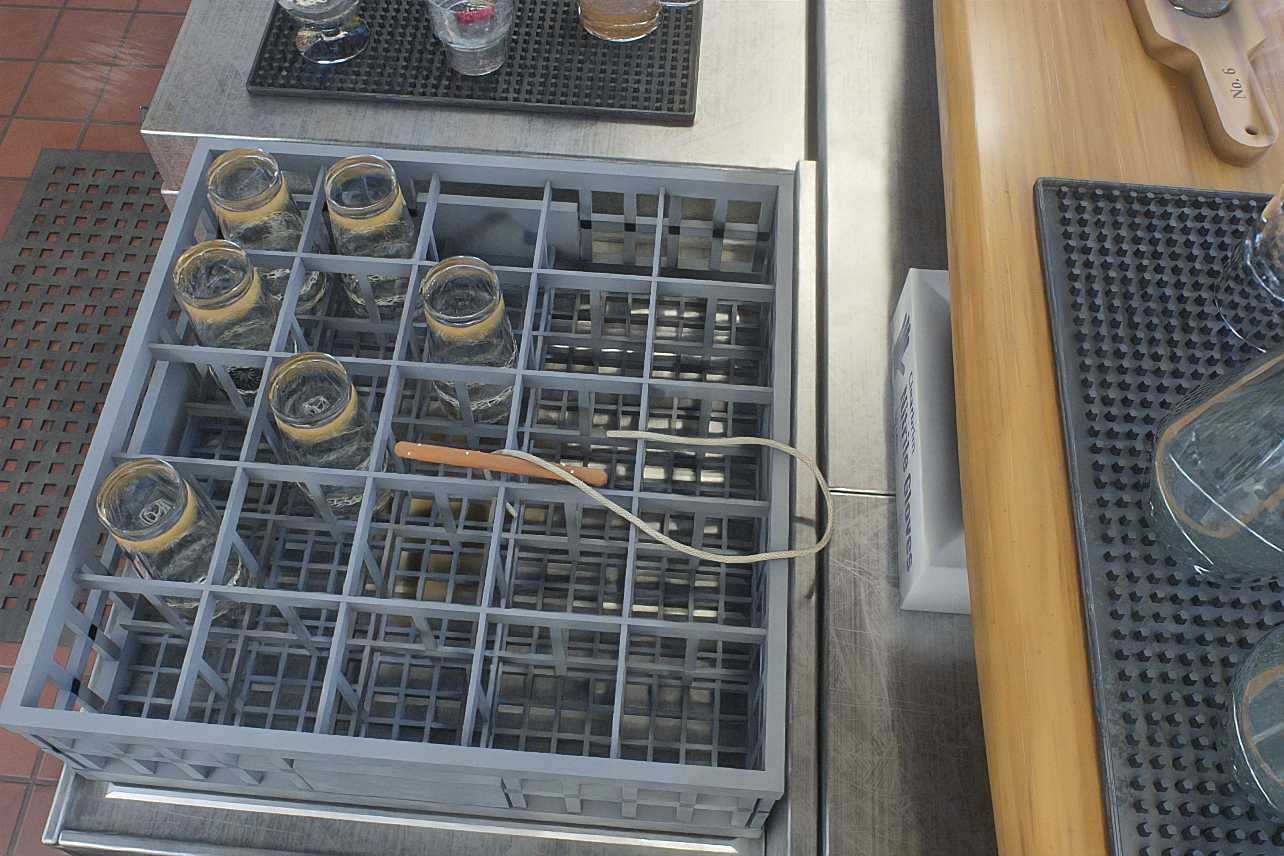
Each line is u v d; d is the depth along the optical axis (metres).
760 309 1.075
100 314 1.998
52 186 2.146
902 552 0.807
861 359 0.904
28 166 2.170
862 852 0.724
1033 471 0.659
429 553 0.949
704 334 0.991
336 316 1.061
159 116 1.085
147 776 0.842
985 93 0.805
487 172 0.982
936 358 0.816
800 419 0.894
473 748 0.736
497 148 1.068
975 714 0.767
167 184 1.138
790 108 1.096
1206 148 0.782
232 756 0.782
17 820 1.587
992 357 0.697
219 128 1.077
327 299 1.028
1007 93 0.805
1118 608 0.608
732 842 0.854
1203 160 0.777
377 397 1.041
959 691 0.775
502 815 0.854
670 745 0.873
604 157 1.064
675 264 1.072
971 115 0.795
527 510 0.987
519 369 0.889
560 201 1.116
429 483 0.845
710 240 1.117
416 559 0.960
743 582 0.956
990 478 0.659
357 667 0.918
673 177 0.970
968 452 0.686
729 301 1.074
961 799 0.740
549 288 1.036
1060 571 0.629
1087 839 0.560
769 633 0.776
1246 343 0.693
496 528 0.825
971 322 0.717
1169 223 0.737
